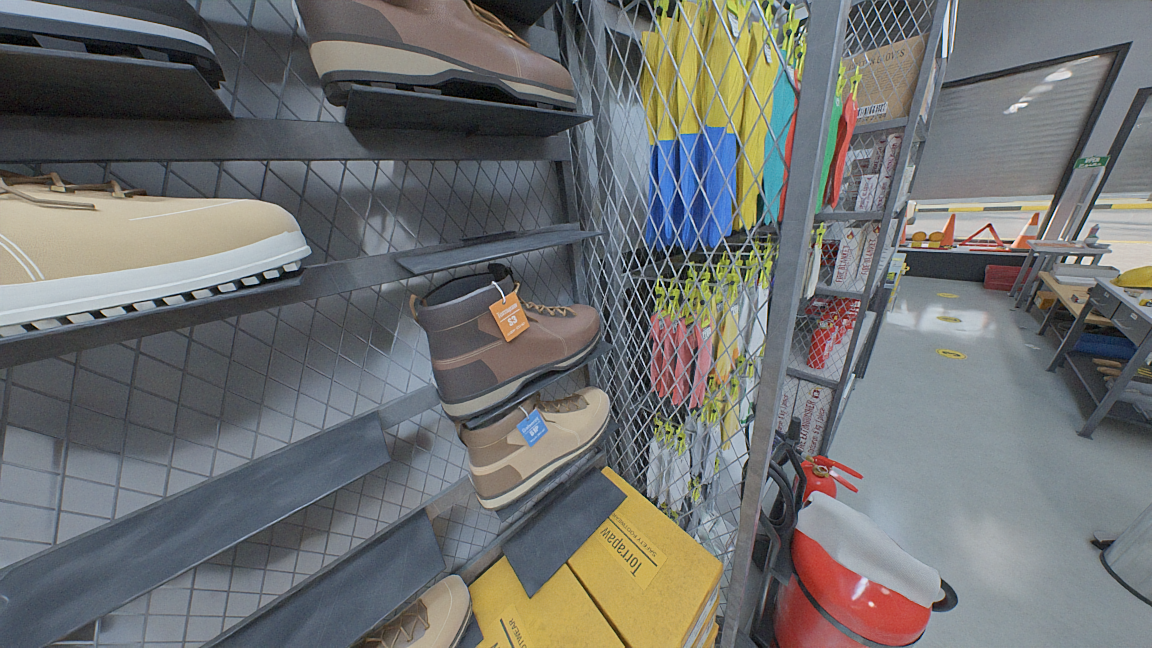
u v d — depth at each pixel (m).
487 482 0.447
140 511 0.289
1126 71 3.227
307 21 0.233
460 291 0.411
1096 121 3.471
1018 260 3.880
